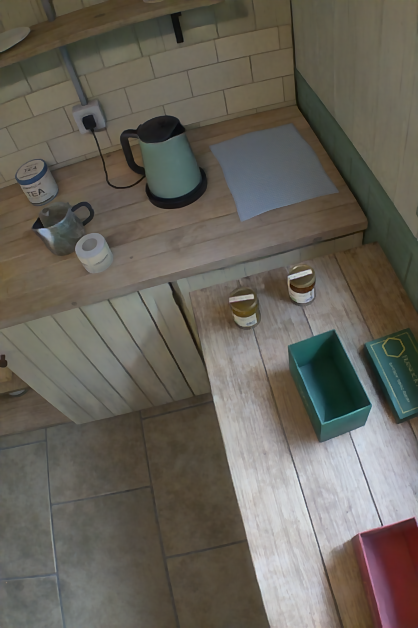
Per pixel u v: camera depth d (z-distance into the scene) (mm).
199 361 1571
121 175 1409
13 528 1625
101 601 1433
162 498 1652
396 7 690
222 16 1220
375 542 745
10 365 1338
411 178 869
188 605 1402
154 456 1757
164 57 1274
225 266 1175
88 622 1386
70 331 1271
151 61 1275
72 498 1685
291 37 1317
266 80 1414
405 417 851
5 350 1271
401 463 827
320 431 823
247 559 1480
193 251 1178
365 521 775
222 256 1155
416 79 721
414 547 685
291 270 1031
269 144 1393
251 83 1412
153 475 1711
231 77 1379
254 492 840
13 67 1178
